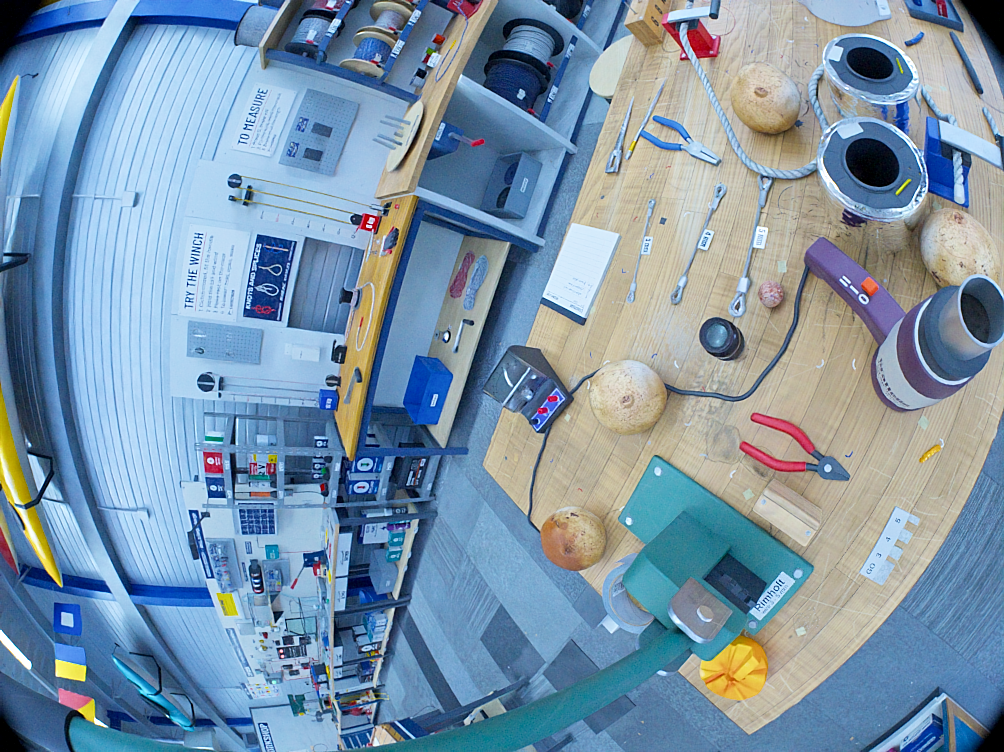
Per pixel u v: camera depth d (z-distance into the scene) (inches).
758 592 11.04
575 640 59.64
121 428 62.66
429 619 109.00
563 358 24.59
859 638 7.43
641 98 19.35
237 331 69.41
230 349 69.93
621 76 20.66
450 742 4.40
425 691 110.77
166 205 52.29
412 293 92.80
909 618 16.35
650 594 10.89
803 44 8.91
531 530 73.60
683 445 17.04
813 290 11.84
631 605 17.63
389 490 128.69
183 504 82.08
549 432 25.07
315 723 152.38
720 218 15.65
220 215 56.92
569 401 23.30
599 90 35.13
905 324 5.25
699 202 16.61
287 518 94.71
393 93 60.02
